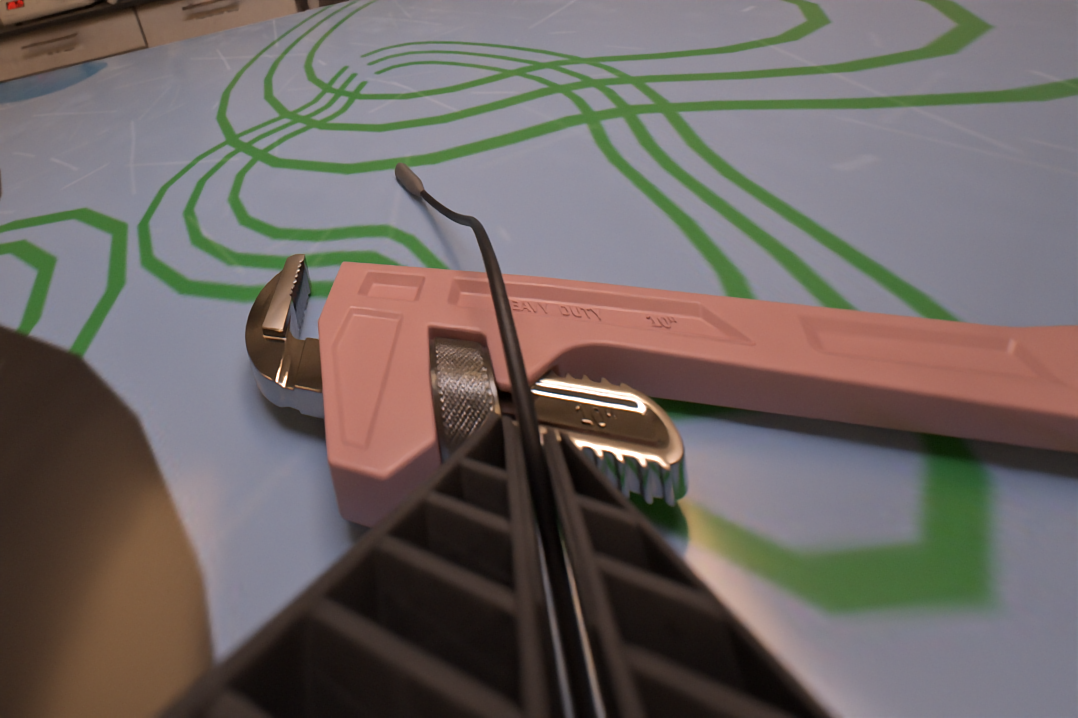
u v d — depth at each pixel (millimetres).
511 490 58
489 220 178
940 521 80
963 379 87
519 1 471
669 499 84
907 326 99
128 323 172
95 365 157
